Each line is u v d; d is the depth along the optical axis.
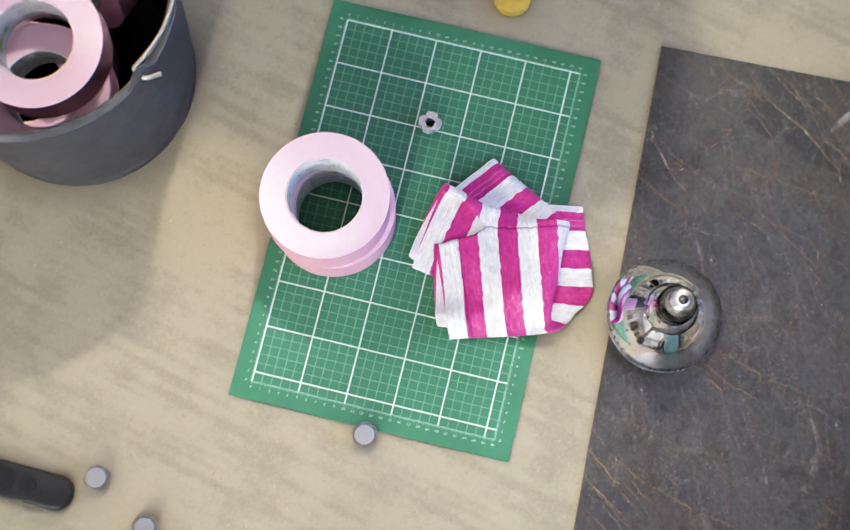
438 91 1.601
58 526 1.517
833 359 1.550
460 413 1.538
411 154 1.588
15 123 1.436
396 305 1.558
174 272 1.566
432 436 1.533
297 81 1.605
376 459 1.531
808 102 1.601
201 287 1.563
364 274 1.564
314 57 1.610
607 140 1.595
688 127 1.595
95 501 1.522
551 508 1.523
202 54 1.610
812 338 1.554
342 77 1.603
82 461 1.529
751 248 1.571
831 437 1.535
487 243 1.546
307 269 1.552
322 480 1.527
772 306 1.560
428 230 1.559
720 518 1.520
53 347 1.550
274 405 1.538
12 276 1.564
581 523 1.518
